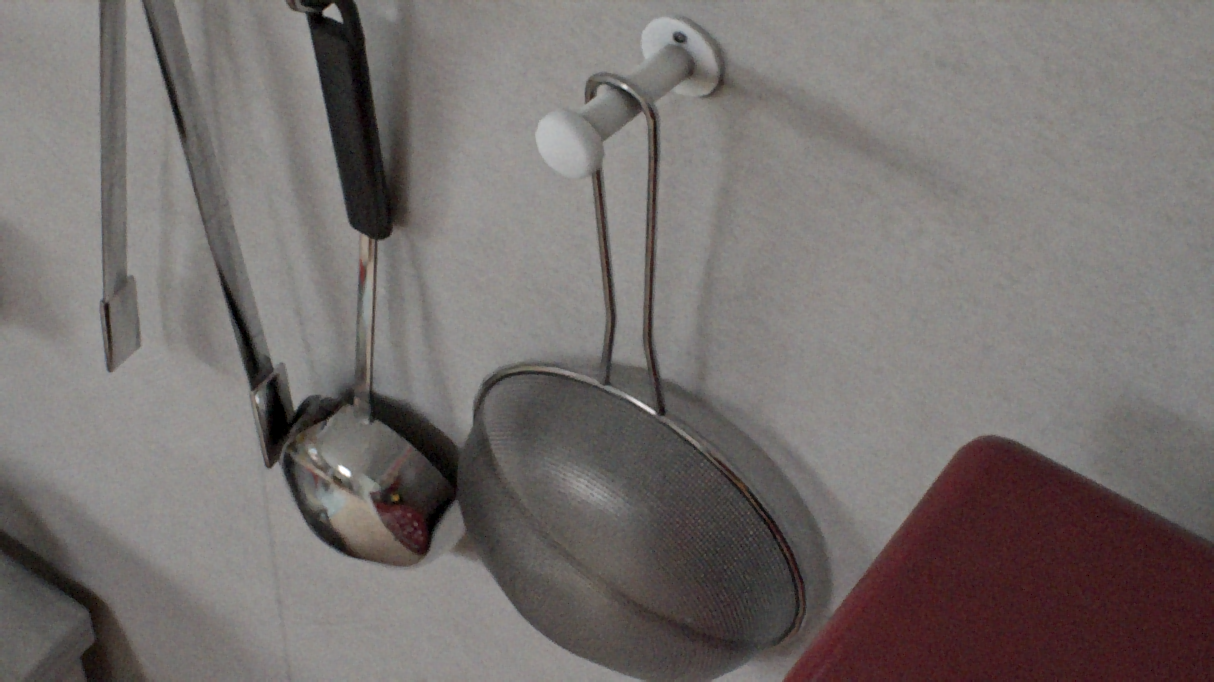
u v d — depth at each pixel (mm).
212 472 1037
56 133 931
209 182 839
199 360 978
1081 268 641
